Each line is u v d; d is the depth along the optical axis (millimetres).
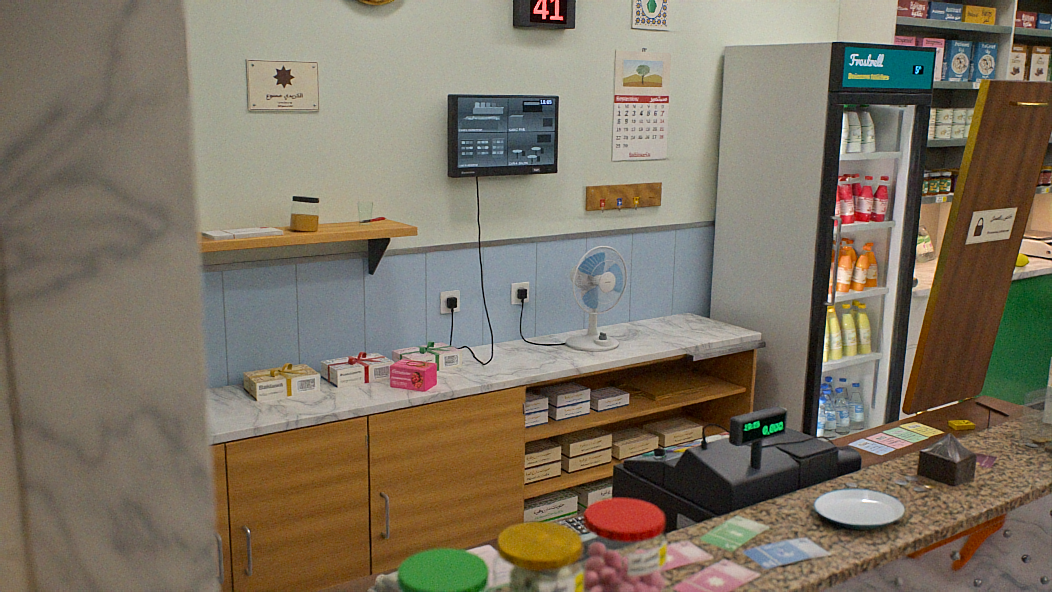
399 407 3089
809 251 3919
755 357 4062
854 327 4273
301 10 3120
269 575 2936
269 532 2910
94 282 790
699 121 4206
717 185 4304
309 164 3231
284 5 3086
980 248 2929
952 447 2107
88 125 766
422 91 3420
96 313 795
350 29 3226
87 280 787
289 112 3159
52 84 746
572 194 3883
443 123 3491
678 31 4044
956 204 2794
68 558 819
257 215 3161
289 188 3207
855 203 4269
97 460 817
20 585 805
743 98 4122
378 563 3152
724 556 1760
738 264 4249
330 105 3235
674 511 2128
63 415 795
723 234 4304
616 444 3869
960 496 2041
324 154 3254
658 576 1518
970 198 2808
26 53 733
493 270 3732
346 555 3078
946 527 1901
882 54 3831
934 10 4580
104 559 836
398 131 3395
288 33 3110
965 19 4733
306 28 3140
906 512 1958
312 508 2978
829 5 4544
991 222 2916
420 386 3173
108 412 815
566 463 3723
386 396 3118
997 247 2984
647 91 4002
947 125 4787
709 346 3860
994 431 2441
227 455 2789
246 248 2934
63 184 764
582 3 3741
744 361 4100
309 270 3300
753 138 4100
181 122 806
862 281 4199
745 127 4130
